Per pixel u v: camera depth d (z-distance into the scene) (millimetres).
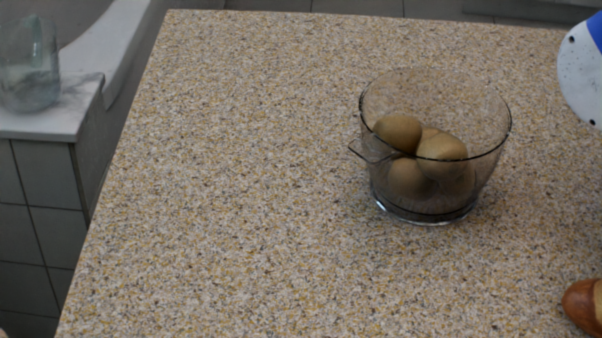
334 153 866
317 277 732
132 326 684
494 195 817
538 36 1063
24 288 1379
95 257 745
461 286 723
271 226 781
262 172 841
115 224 779
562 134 897
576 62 638
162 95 944
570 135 896
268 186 825
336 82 967
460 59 1012
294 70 985
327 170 845
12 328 1468
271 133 891
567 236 772
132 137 883
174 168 844
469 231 778
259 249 758
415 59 1009
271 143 877
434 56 1015
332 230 778
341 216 793
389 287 723
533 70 998
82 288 715
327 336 680
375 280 729
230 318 694
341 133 892
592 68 627
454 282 727
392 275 734
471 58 1014
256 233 774
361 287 723
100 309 697
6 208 1246
